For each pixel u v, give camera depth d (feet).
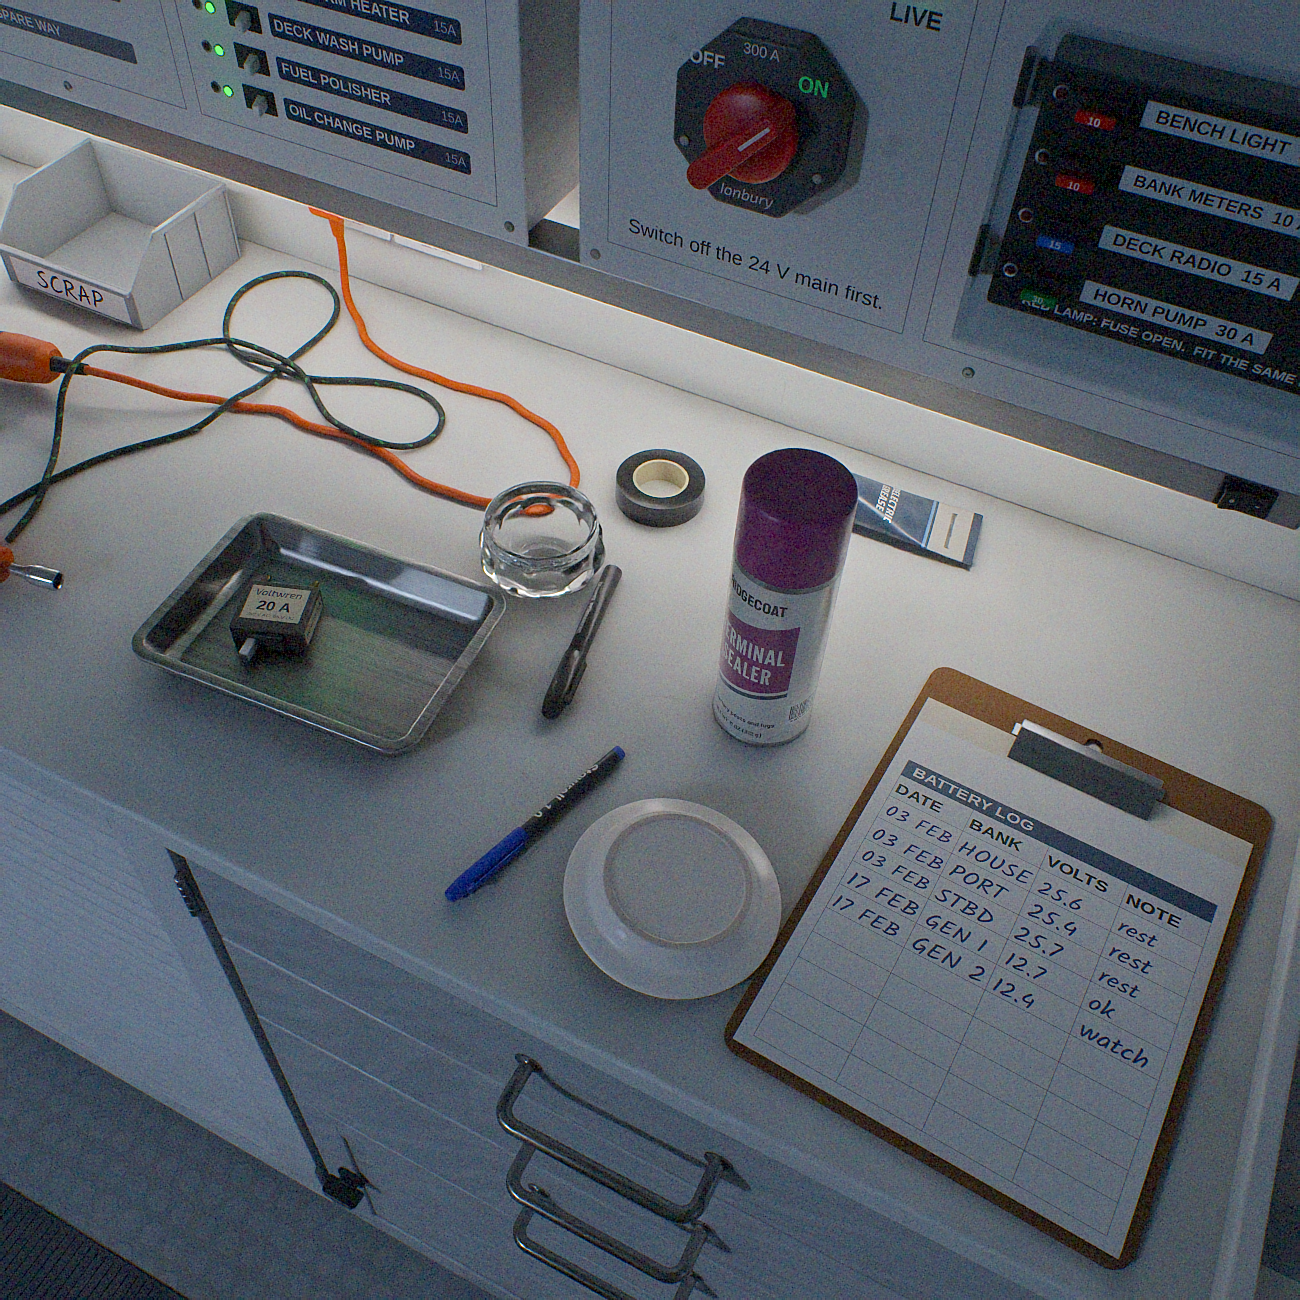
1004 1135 2.177
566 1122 2.751
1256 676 2.884
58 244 3.785
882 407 3.206
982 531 3.160
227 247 3.739
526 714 2.743
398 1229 4.381
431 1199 3.886
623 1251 2.755
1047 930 2.434
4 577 2.919
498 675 2.810
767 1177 2.425
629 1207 2.963
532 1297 4.179
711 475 3.259
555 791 2.617
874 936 2.413
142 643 2.706
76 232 3.829
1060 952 2.405
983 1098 2.218
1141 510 3.063
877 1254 2.436
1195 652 2.925
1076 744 2.684
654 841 2.430
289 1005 3.112
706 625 2.926
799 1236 2.567
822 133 2.261
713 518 3.157
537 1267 3.856
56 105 3.256
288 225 3.740
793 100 2.244
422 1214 4.087
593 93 2.501
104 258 3.765
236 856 2.493
